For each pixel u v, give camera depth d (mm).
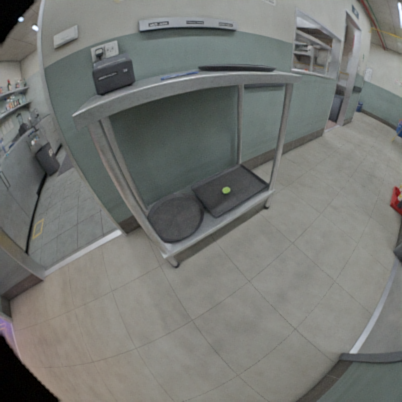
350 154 1957
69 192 1357
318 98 1657
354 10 934
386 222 1107
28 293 413
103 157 348
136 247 987
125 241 1011
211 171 1281
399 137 3081
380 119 3850
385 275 765
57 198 1276
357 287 757
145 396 274
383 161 1911
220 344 596
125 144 738
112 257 906
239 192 1094
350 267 869
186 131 943
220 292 814
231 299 785
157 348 538
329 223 1147
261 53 886
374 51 2692
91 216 1144
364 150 2103
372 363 230
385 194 1376
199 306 749
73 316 512
